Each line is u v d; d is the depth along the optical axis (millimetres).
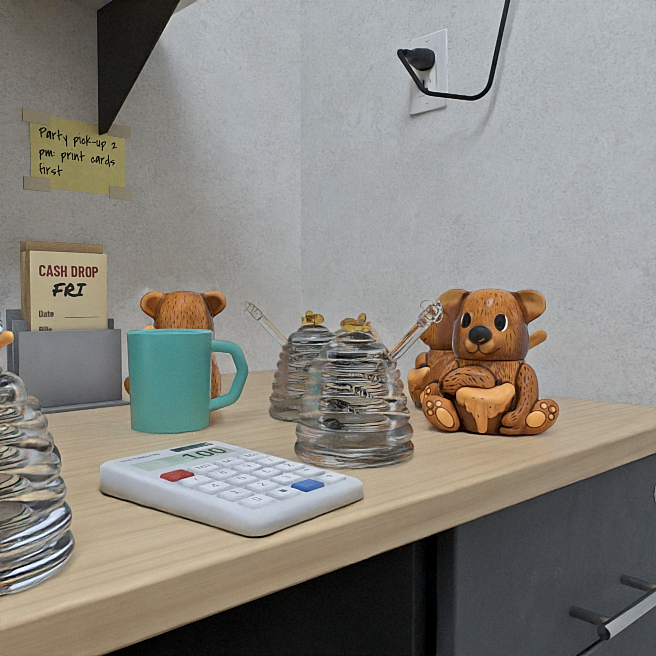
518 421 636
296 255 1295
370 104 1163
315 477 434
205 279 1161
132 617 309
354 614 567
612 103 868
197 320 818
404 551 527
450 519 467
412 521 440
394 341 1139
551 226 932
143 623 313
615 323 872
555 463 560
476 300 669
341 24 1207
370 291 1174
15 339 779
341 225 1220
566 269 918
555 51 921
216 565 339
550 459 556
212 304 851
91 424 704
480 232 1013
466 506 479
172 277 1118
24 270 789
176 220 1120
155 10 899
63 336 797
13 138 946
